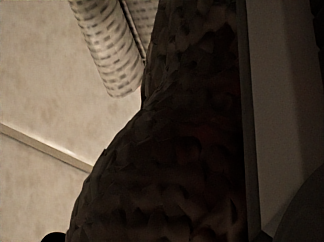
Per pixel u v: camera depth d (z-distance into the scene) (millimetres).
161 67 113
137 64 164
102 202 89
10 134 286
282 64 68
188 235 82
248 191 65
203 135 88
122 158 91
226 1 103
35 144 291
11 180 282
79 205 95
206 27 104
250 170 66
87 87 305
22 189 284
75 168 296
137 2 161
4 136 284
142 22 164
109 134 306
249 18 77
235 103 92
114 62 161
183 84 98
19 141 287
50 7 303
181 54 107
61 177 292
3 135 284
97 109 305
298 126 62
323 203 53
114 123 308
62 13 305
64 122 297
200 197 84
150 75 115
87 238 90
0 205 278
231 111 90
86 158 299
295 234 52
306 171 59
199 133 88
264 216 61
